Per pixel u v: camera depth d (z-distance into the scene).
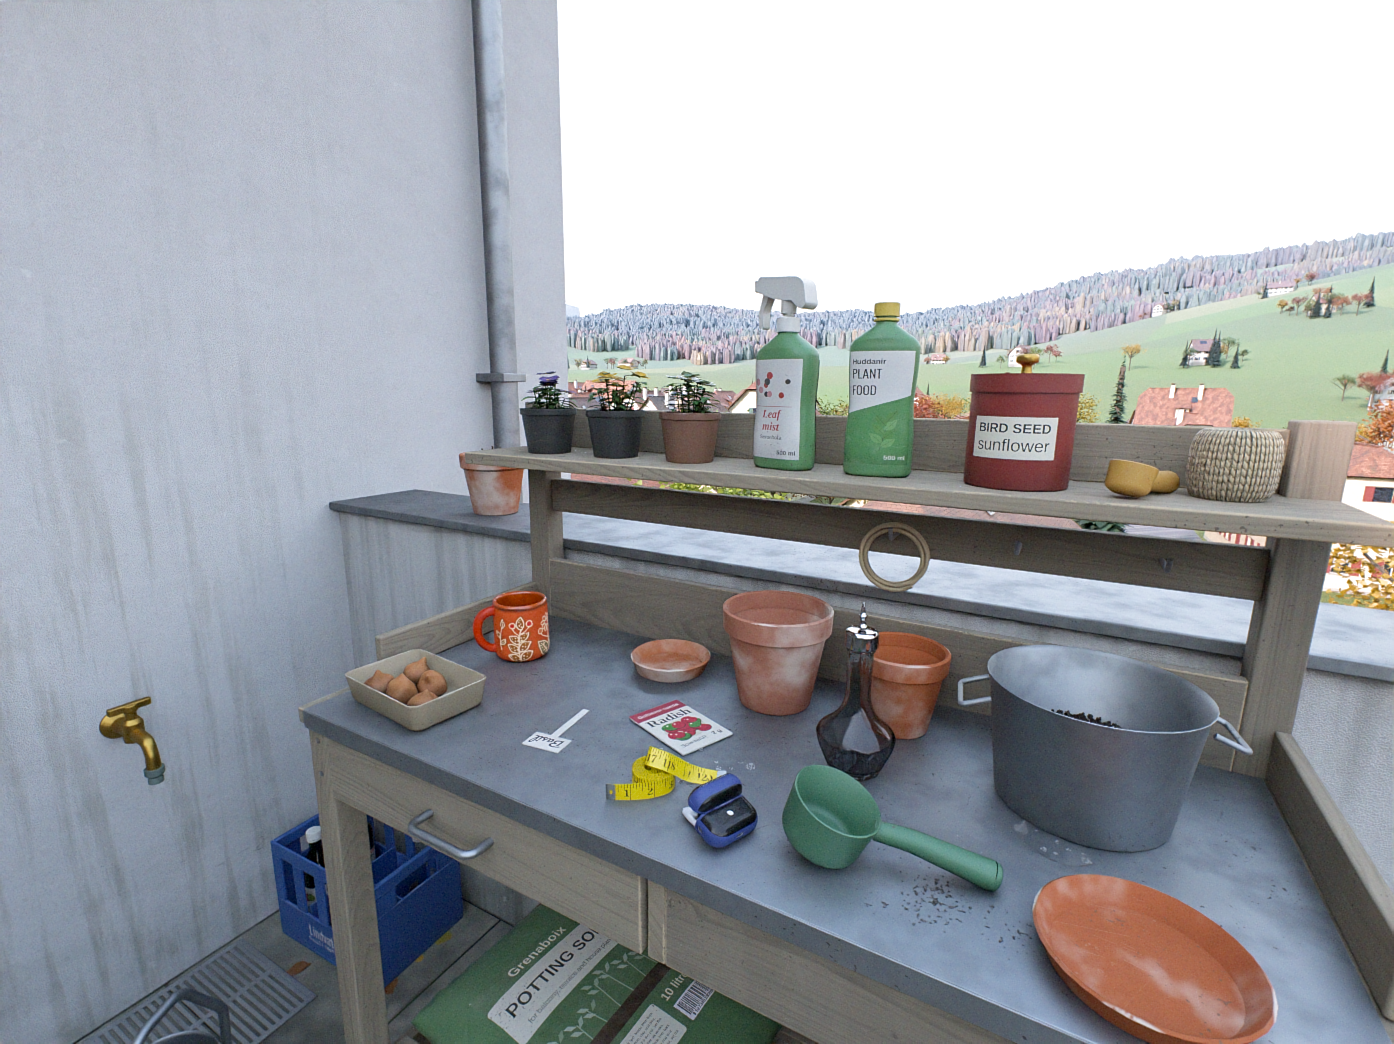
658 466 0.912
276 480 1.527
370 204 1.652
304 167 1.505
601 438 0.999
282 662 1.584
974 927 0.534
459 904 1.606
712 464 0.943
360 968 0.971
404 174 1.723
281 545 1.552
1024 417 0.700
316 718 0.865
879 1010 0.534
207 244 1.357
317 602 1.644
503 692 0.935
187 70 1.296
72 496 1.215
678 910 0.625
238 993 1.410
